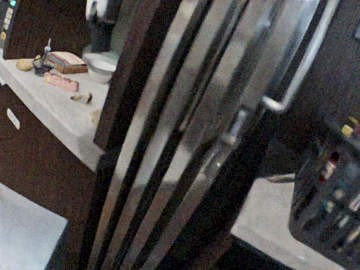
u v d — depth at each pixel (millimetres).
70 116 564
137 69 445
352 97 710
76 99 642
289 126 844
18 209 410
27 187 745
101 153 495
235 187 1007
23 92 589
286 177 596
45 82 664
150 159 466
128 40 418
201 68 389
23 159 708
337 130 296
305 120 812
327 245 328
